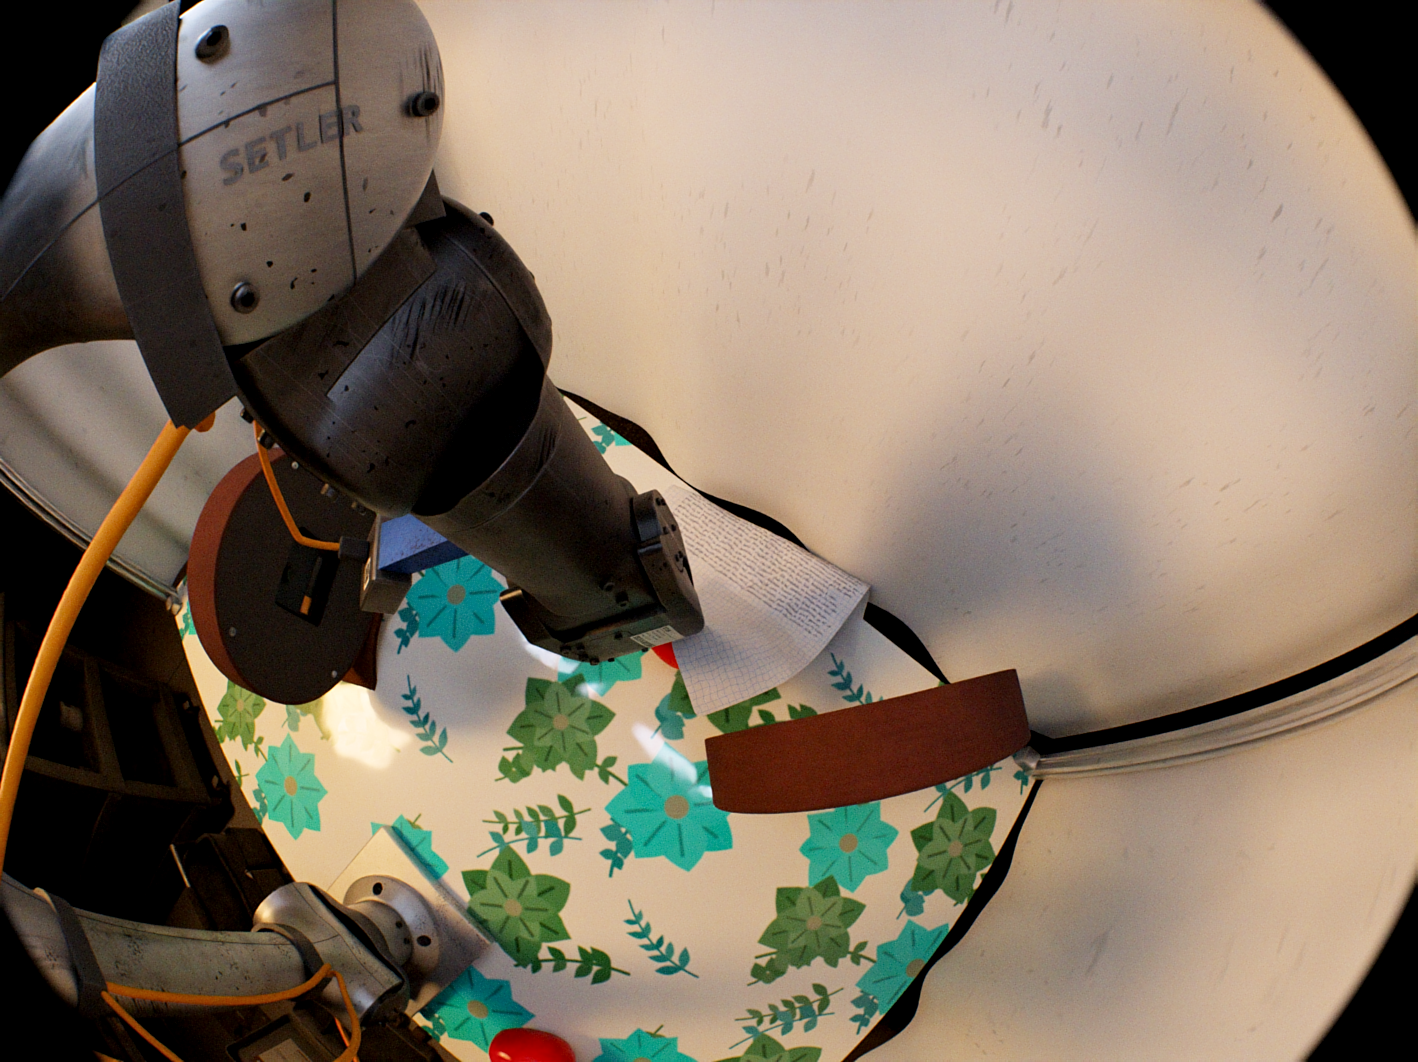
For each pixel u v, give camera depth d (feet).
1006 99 0.334
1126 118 0.238
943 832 1.188
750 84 0.514
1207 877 0.435
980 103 0.364
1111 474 0.631
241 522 0.711
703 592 1.336
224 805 2.576
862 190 0.597
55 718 0.997
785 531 4.222
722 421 1.272
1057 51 0.229
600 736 1.271
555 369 1.683
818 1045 0.889
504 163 0.966
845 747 0.633
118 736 2.465
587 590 0.648
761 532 1.449
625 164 0.829
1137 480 0.586
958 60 0.331
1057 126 0.315
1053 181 0.379
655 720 1.301
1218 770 0.576
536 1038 0.788
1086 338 0.519
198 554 0.638
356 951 0.628
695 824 1.186
